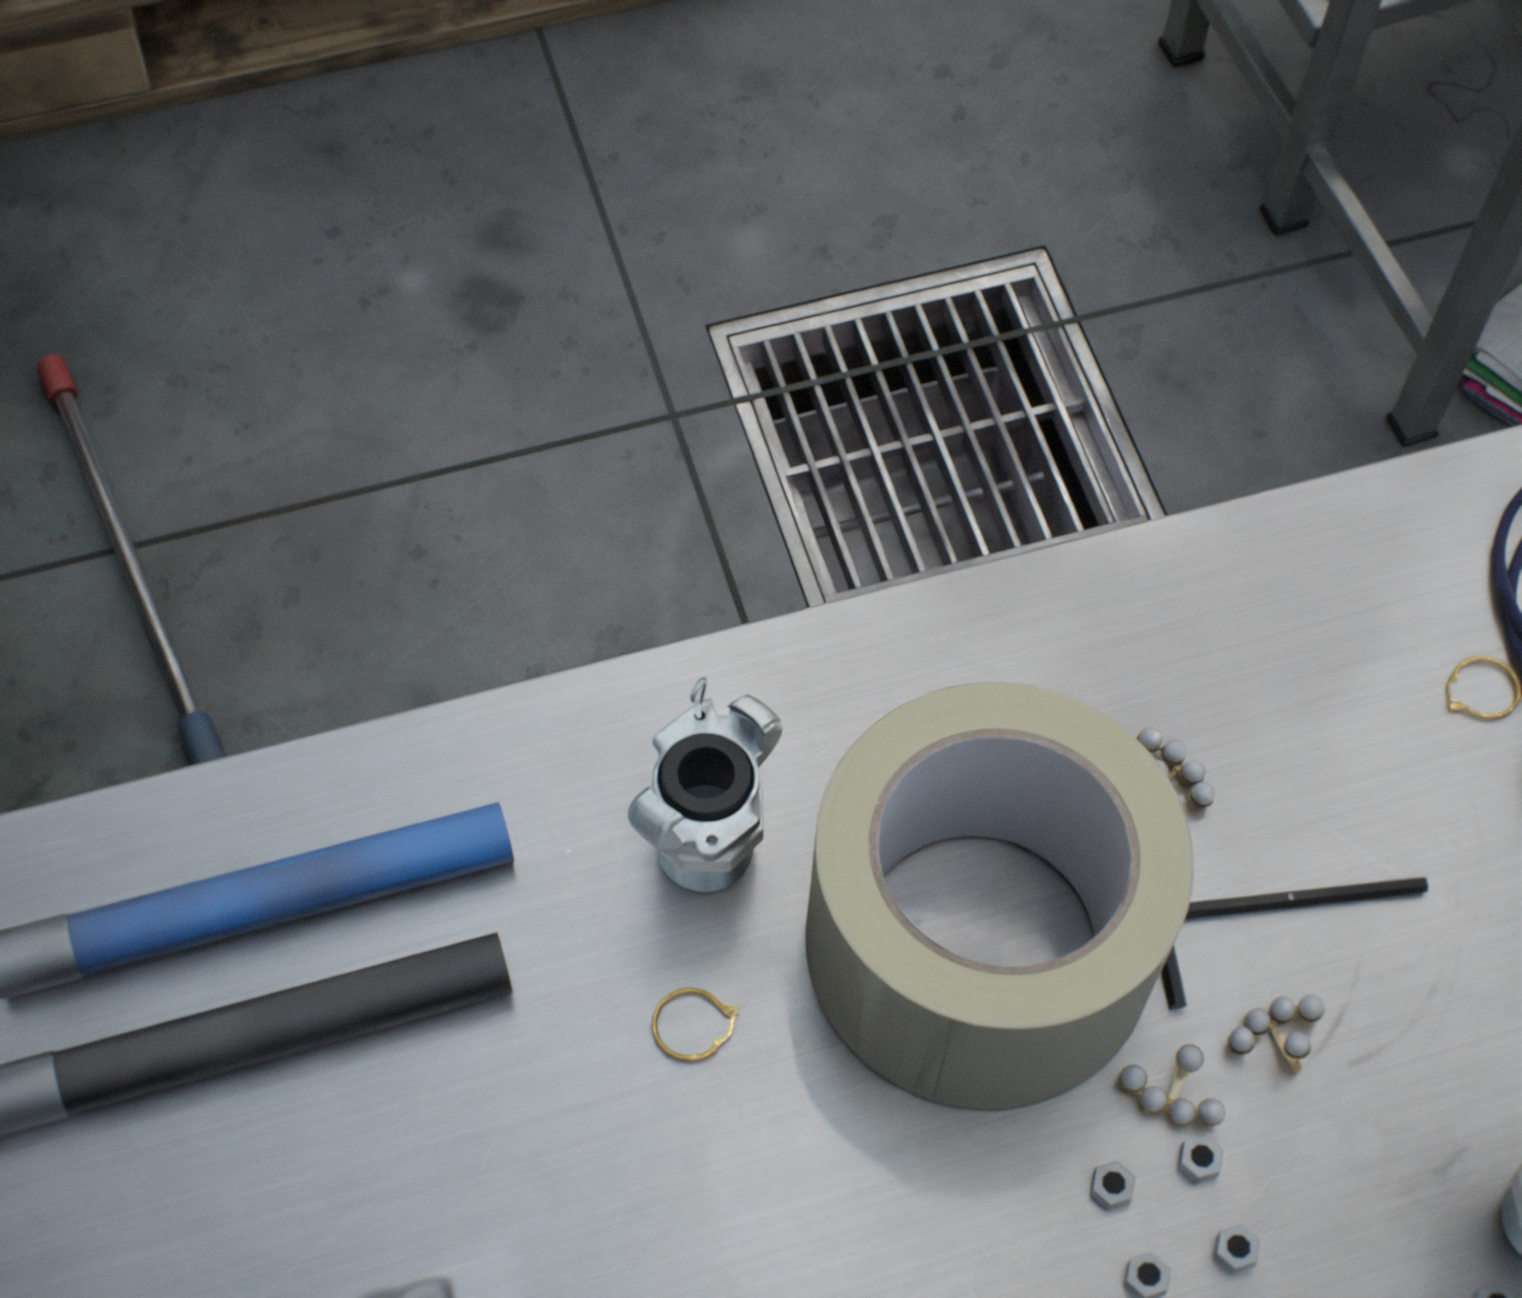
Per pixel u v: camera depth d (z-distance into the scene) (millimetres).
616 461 1952
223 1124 779
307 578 1893
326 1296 754
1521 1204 746
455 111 2123
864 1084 791
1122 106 2144
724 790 814
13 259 2034
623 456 1955
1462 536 897
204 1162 773
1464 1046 802
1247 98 2152
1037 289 2052
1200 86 2157
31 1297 751
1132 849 749
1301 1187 778
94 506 1920
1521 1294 763
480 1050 793
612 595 1893
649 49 2162
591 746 847
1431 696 865
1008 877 827
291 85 2133
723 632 870
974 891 824
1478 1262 767
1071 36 2182
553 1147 778
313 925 813
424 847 806
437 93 2132
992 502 1956
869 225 2073
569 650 1868
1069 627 875
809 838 832
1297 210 2058
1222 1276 763
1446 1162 783
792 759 847
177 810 832
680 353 2005
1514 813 843
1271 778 848
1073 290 2045
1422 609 882
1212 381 2004
